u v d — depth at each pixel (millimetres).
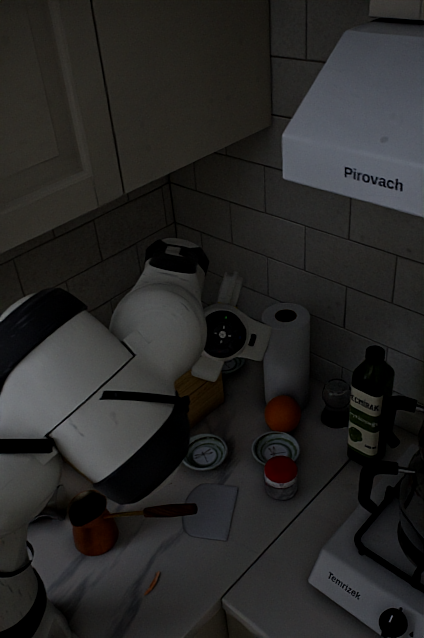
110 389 548
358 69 568
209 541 1107
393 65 551
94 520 1061
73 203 901
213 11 968
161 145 986
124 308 623
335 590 968
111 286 1452
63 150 862
